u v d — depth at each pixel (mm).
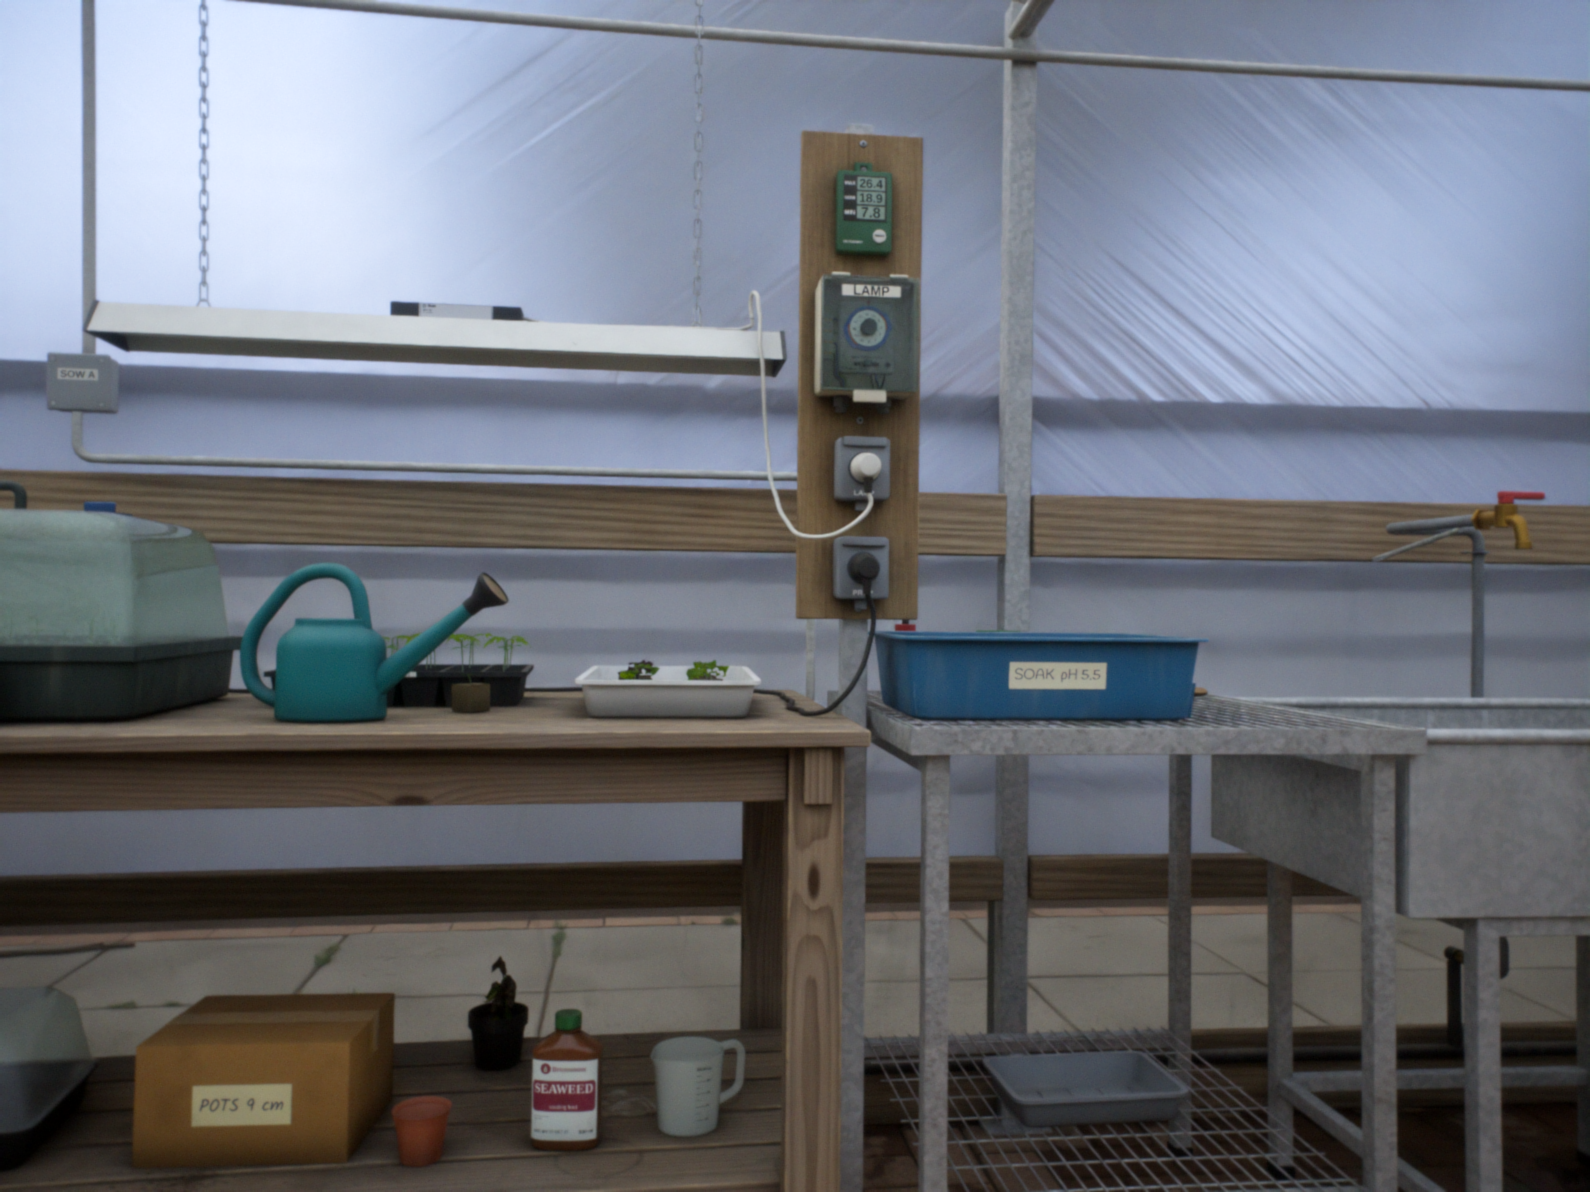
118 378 2104
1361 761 1624
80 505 2079
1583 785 1626
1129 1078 1926
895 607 1726
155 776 1420
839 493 1681
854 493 1683
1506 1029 2449
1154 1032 2160
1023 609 2303
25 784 1403
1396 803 1622
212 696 1796
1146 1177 2104
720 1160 1600
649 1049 1989
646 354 1836
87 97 2090
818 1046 1505
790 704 1783
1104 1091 1889
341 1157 1589
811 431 1712
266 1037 1609
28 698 1483
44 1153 1624
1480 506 2405
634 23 2196
